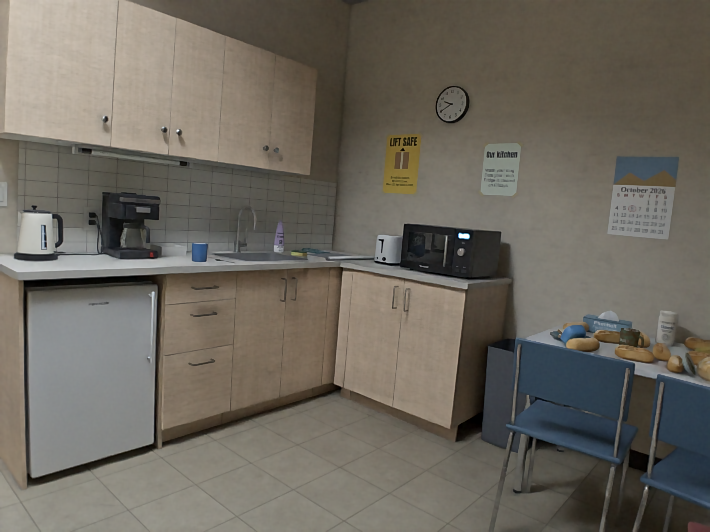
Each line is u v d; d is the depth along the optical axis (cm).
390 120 360.5
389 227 364.2
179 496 204.9
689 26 237.0
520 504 219.6
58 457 205.4
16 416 196.6
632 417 260.8
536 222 292.8
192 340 247.4
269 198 347.1
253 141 293.9
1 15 200.7
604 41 263.8
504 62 302.1
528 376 187.4
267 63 293.5
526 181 295.9
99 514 187.1
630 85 256.4
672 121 244.3
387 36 359.8
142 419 233.1
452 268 279.1
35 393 195.6
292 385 304.9
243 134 287.9
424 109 341.3
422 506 213.1
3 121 199.2
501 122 305.0
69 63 213.3
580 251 276.7
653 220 251.6
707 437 142.5
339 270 323.3
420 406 284.7
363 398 322.7
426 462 252.9
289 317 295.5
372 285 305.3
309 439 268.4
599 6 264.5
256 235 342.9
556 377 180.6
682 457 173.7
